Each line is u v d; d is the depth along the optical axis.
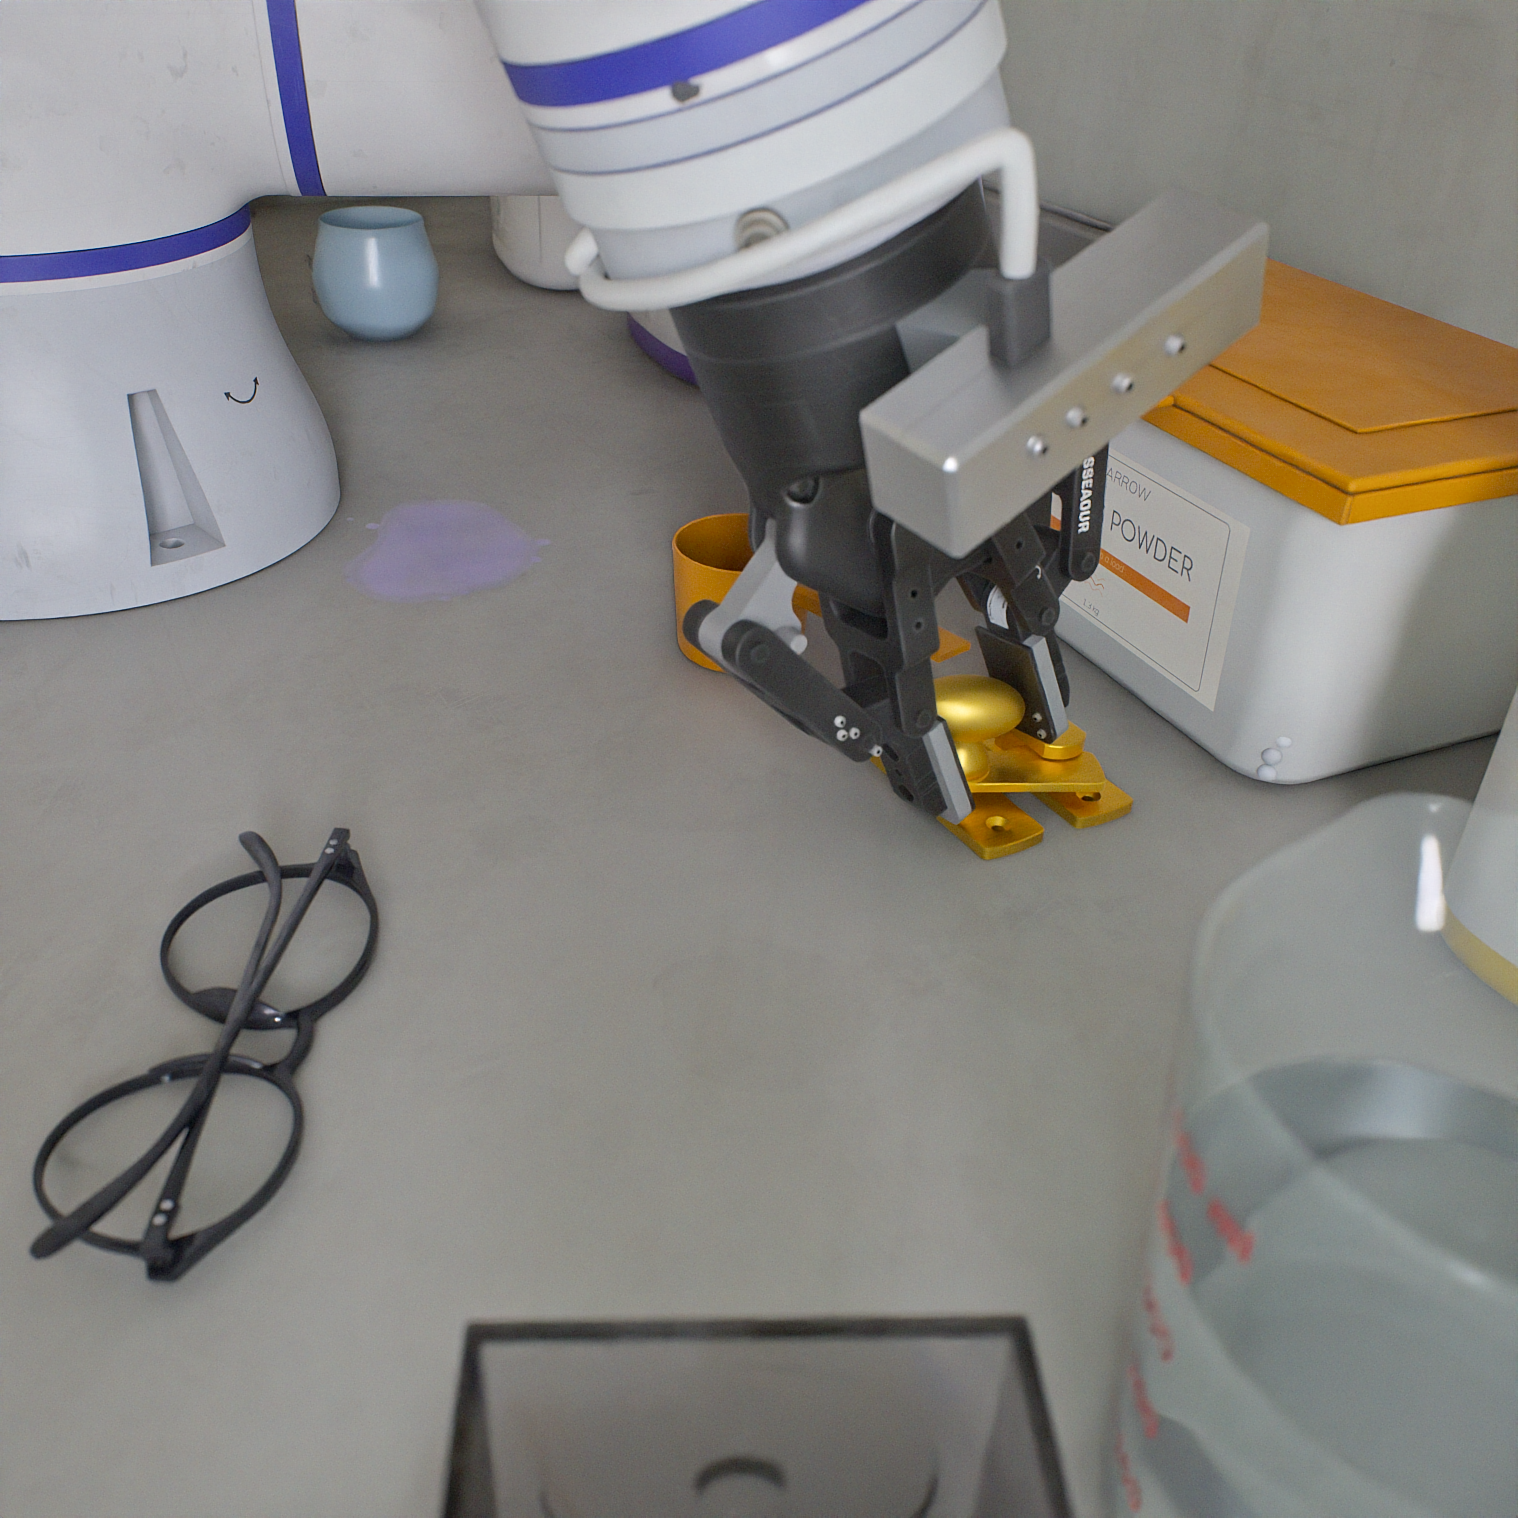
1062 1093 0.343
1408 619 0.429
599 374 0.763
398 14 0.456
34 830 0.412
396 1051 0.345
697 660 0.504
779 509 0.348
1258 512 0.420
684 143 0.274
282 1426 0.265
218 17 0.448
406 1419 0.267
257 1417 0.266
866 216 0.255
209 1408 0.267
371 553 0.571
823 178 0.277
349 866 0.392
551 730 0.468
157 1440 0.262
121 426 0.506
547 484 0.637
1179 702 0.474
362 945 0.377
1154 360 0.288
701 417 0.715
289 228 0.991
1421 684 0.450
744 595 0.357
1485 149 0.582
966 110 0.289
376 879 0.400
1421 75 0.600
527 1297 0.290
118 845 0.408
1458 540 0.419
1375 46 0.616
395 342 0.793
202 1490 0.254
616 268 0.314
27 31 0.440
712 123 0.271
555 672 0.499
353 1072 0.339
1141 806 0.445
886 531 0.355
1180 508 0.449
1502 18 0.565
